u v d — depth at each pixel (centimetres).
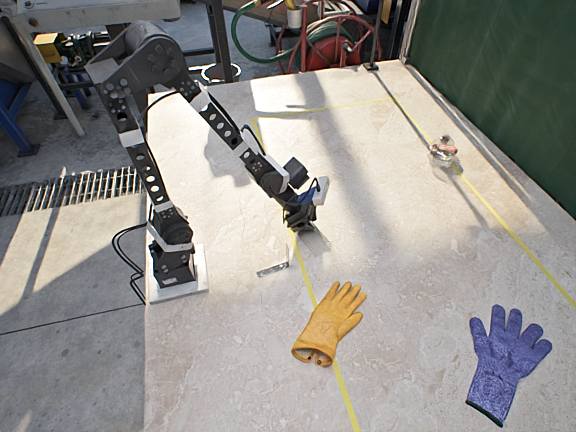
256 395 71.8
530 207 105.3
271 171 83.4
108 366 146.4
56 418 133.8
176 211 76.1
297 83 156.4
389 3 231.2
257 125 135.2
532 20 102.2
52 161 235.7
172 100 148.1
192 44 356.6
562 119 99.8
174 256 79.8
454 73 139.4
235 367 75.5
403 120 136.3
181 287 86.7
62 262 181.4
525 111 111.2
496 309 82.4
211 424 68.4
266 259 94.0
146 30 49.8
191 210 106.1
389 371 74.6
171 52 50.7
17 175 226.7
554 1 95.5
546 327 80.6
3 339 154.6
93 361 147.8
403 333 80.0
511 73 113.1
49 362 147.8
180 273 84.0
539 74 103.8
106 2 169.6
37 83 306.8
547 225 100.6
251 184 113.4
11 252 186.0
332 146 126.0
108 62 52.6
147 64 50.1
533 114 108.7
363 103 144.8
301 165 88.5
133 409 135.6
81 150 243.2
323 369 75.0
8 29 222.8
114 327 157.7
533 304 84.4
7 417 134.3
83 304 165.4
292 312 83.8
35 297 168.1
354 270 91.3
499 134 123.3
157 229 77.2
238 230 100.7
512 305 84.3
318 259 93.8
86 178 227.8
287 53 181.2
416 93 149.5
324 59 185.6
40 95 293.2
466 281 88.8
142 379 142.8
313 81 157.4
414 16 154.1
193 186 113.1
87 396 138.8
